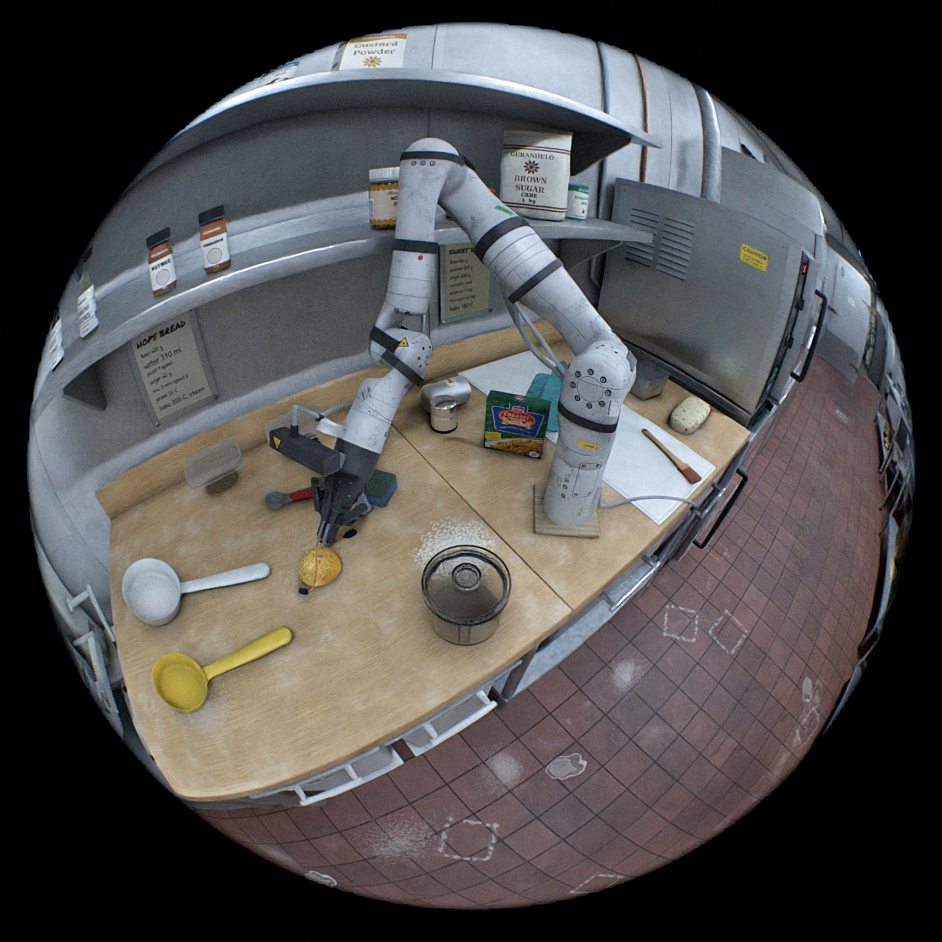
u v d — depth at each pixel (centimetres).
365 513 59.0
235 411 81.4
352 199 68.7
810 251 104.3
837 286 349.8
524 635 54.9
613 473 81.8
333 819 81.8
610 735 110.6
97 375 50.5
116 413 58.7
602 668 131.9
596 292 136.8
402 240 50.2
